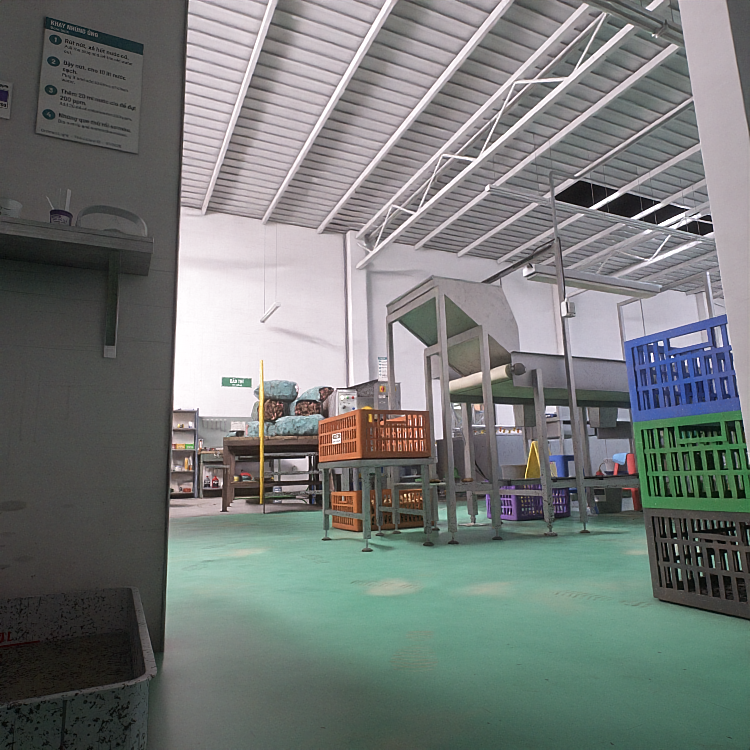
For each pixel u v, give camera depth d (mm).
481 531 3201
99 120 1276
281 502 7545
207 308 11312
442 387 2835
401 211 11771
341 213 12106
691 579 1516
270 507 6398
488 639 1157
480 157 8422
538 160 10265
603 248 14504
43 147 1218
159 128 1340
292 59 7582
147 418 1211
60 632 1060
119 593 1113
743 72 1117
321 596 1617
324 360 12229
